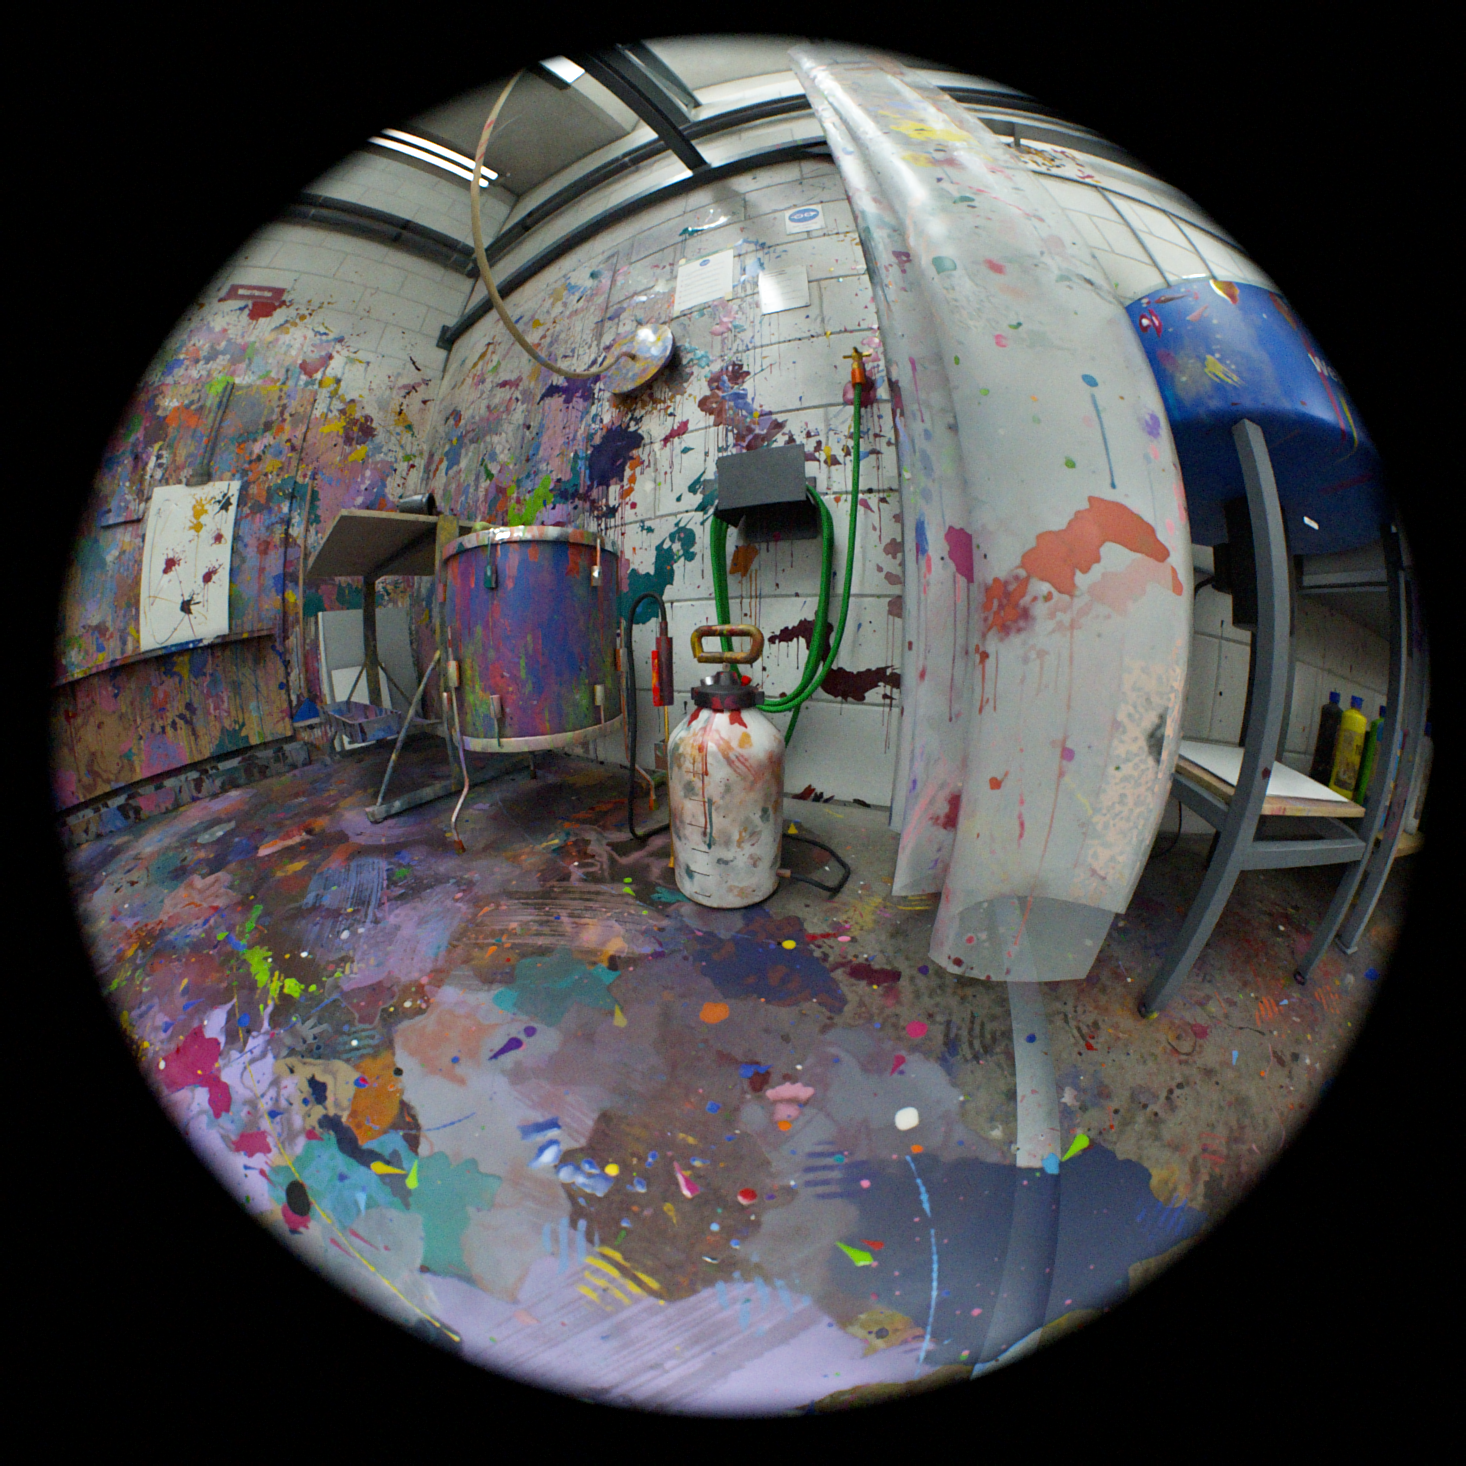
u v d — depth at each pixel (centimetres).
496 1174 15.2
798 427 81.1
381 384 107.7
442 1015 31.2
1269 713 15.2
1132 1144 10.2
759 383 81.5
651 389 93.4
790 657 95.0
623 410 98.7
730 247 69.6
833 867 70.0
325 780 95.5
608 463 104.5
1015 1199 11.4
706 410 88.8
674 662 108.6
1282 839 38.8
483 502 132.6
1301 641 30.8
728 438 88.7
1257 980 15.8
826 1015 37.9
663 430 95.1
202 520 44.0
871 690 88.6
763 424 84.2
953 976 41.1
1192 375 11.9
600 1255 10.3
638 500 103.1
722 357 83.4
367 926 41.2
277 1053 13.7
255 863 43.0
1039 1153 14.8
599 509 109.1
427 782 104.2
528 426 115.3
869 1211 14.7
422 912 48.3
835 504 82.6
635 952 48.2
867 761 92.2
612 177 67.8
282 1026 17.5
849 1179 18.2
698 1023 37.1
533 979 40.7
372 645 126.1
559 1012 36.3
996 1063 26.9
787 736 94.4
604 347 96.2
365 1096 16.5
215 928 22.1
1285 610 12.2
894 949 47.8
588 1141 21.3
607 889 62.3
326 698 126.1
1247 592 23.5
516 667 66.3
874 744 90.7
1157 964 30.4
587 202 78.0
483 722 67.5
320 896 43.3
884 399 71.2
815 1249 11.8
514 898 56.8
